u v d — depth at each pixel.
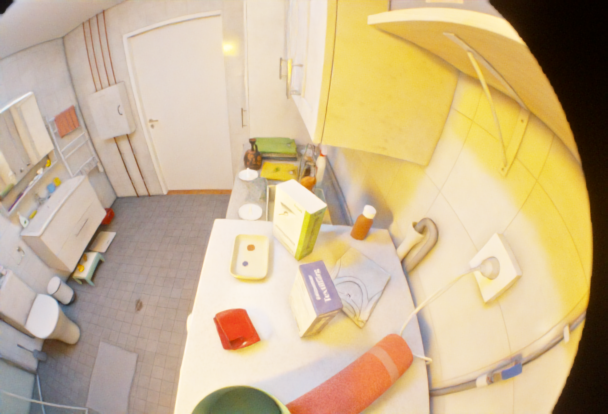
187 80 1.554
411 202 0.484
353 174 0.913
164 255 2.003
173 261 1.957
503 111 0.108
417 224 0.429
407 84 0.257
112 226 2.299
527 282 0.112
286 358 0.370
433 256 0.391
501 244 0.167
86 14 0.578
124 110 1.584
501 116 0.118
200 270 1.891
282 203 0.455
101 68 1.236
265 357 0.373
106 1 0.537
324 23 0.213
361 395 0.246
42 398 0.942
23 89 0.674
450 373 0.256
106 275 1.851
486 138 0.179
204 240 2.114
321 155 1.043
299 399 0.270
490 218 0.209
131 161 2.217
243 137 1.974
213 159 2.291
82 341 1.399
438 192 0.365
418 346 0.352
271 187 0.975
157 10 0.866
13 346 0.896
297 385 0.336
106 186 2.409
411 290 0.472
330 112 0.351
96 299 1.676
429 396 0.283
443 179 0.341
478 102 0.164
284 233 0.508
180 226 2.249
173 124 1.939
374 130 0.361
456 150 0.278
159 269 1.900
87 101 1.504
